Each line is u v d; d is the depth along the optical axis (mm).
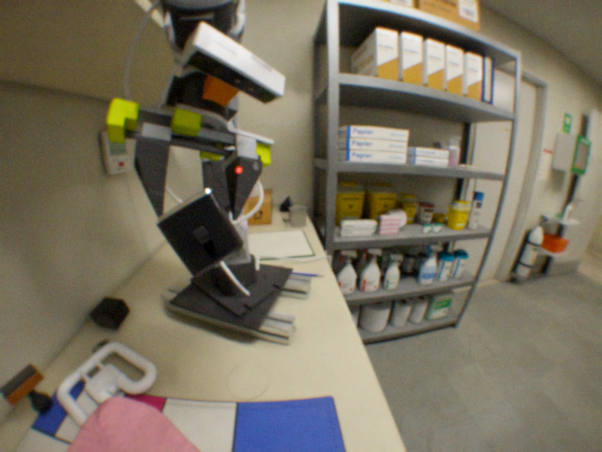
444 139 1206
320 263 618
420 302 1261
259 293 401
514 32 893
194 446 176
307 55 975
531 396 706
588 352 776
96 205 402
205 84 162
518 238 1593
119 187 487
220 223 147
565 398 600
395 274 1127
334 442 191
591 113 1029
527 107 1200
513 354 1003
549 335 1042
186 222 136
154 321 377
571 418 490
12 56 110
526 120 1244
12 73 137
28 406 147
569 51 838
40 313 233
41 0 70
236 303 371
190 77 161
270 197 970
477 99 788
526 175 1437
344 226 984
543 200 1478
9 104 162
